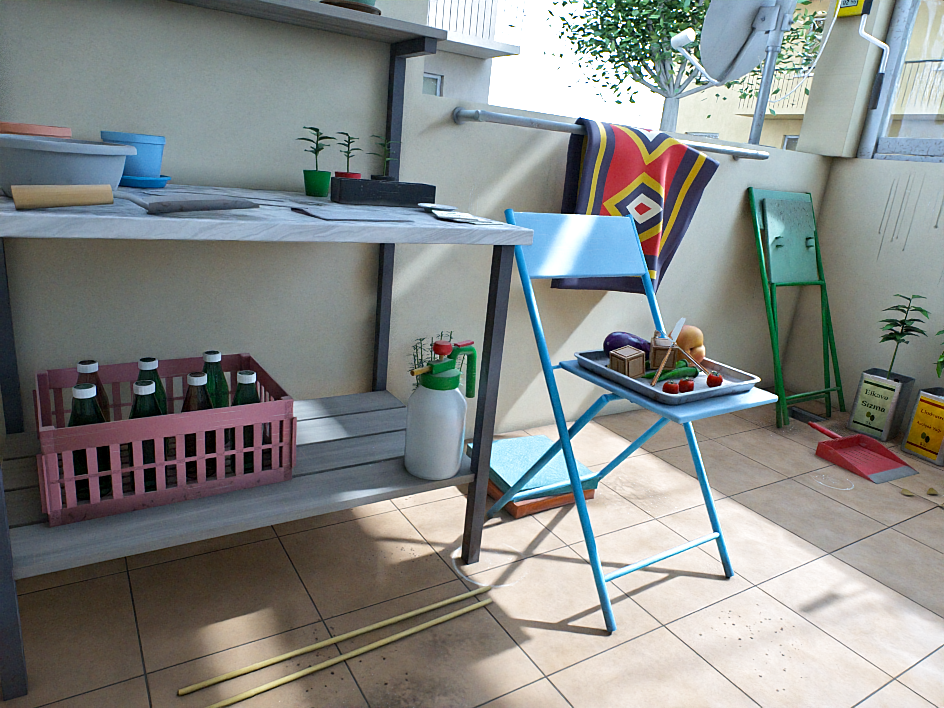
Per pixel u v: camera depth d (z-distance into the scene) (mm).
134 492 1160
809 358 2798
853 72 2484
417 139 1673
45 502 1033
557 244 1458
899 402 2344
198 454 1150
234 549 1397
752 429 2380
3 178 896
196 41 1351
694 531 1652
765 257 2608
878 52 2473
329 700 1043
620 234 1583
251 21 1394
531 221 1435
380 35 1454
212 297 1519
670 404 1176
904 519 1823
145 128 1348
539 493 1661
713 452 2143
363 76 1554
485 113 1620
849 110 2507
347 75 1533
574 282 1906
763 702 1128
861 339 2609
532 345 2089
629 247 1587
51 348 1375
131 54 1298
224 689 1044
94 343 1416
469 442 2034
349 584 1323
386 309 1723
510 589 1357
